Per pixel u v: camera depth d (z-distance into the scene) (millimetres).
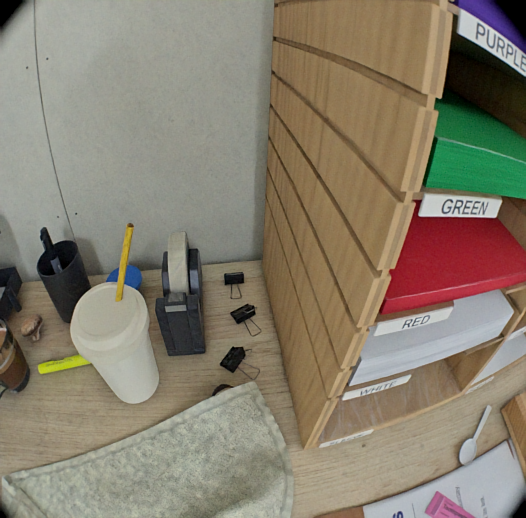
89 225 470
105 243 499
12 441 271
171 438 322
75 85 325
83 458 284
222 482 289
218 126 416
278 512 265
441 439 318
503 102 229
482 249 223
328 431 329
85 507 236
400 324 190
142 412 345
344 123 170
